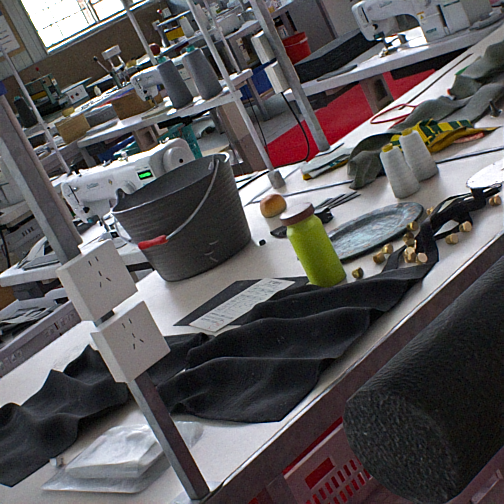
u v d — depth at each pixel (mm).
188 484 1737
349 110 8674
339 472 3409
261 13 3548
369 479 3214
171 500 1796
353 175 3218
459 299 269
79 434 2266
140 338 1658
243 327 2222
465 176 2711
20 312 5118
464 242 2288
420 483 250
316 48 10965
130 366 1643
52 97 11492
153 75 6977
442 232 2407
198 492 1739
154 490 1860
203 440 1958
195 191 2891
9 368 4448
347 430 257
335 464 3154
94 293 1617
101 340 1632
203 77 3710
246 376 2081
